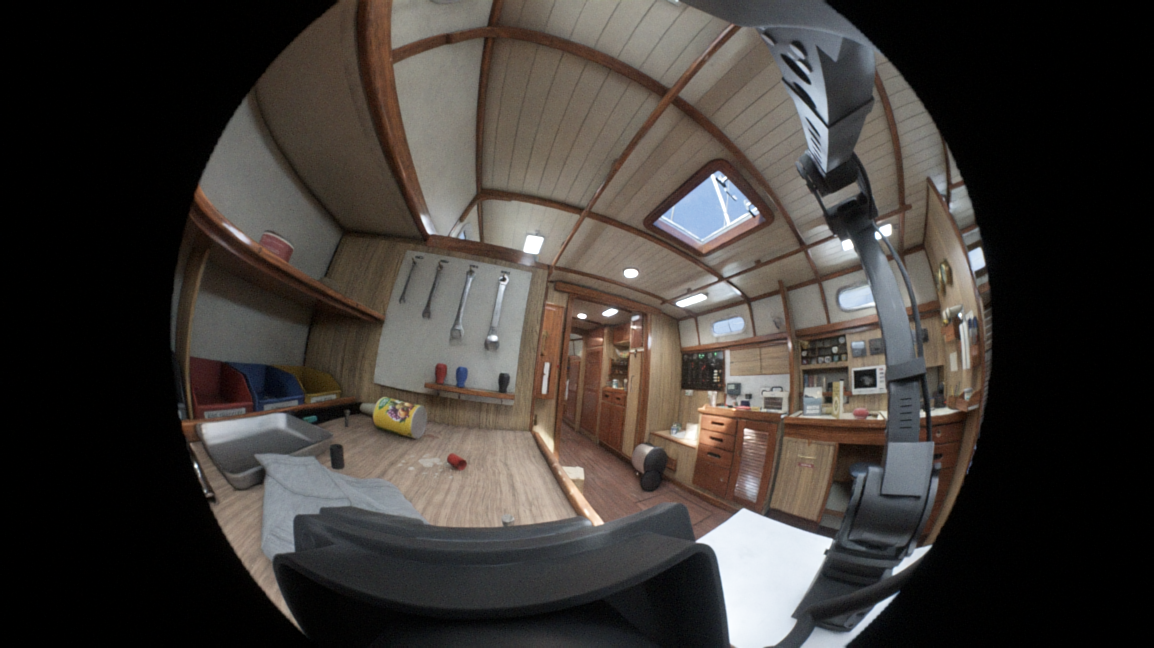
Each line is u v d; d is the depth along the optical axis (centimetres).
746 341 164.8
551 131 55.0
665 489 152.1
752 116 34.9
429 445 32.5
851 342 76.7
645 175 74.0
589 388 340.4
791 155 41.2
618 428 242.7
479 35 15.3
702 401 203.8
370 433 27.4
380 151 20.9
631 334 254.5
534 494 24.9
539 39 21.2
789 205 64.0
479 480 25.6
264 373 14.8
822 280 96.4
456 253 57.1
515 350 59.5
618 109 45.8
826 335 96.7
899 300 6.1
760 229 85.2
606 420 273.7
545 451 39.7
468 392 47.8
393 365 44.5
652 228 107.5
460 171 55.1
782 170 49.4
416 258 50.9
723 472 119.6
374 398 41.0
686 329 241.3
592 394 327.4
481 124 46.1
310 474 8.4
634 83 35.9
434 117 27.8
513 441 46.6
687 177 70.6
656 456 163.5
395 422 30.5
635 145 55.7
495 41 20.6
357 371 39.9
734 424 124.6
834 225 14.7
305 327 31.3
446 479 23.2
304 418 16.2
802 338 116.0
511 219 105.7
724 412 135.4
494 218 103.0
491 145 57.7
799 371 115.1
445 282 53.9
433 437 37.0
